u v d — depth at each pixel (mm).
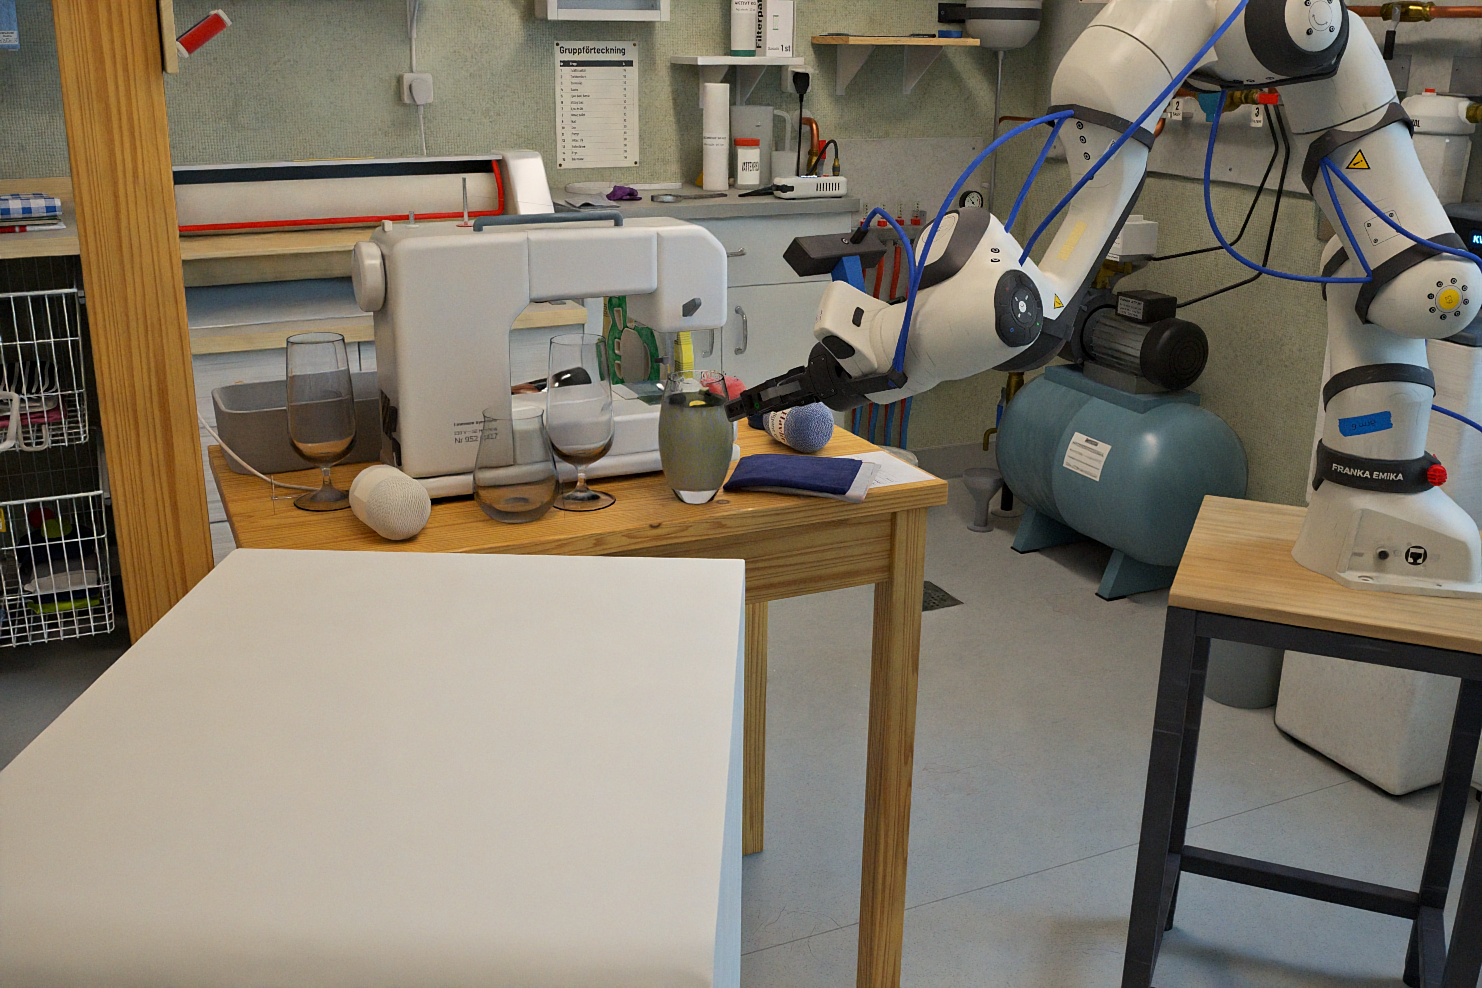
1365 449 1531
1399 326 1438
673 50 3411
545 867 631
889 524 1643
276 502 1544
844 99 3641
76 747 729
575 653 851
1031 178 1326
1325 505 1579
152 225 1384
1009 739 2594
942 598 3249
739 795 997
